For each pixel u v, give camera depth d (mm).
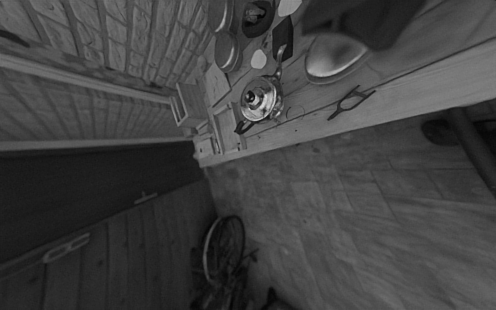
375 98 302
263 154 1659
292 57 395
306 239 1455
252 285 2165
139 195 1827
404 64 281
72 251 1440
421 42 272
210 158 774
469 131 616
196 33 656
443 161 886
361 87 312
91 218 1547
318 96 363
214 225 1917
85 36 616
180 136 2370
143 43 653
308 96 378
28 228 1369
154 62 751
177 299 1927
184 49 712
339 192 1184
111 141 1711
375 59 299
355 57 255
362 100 303
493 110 811
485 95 251
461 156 860
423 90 273
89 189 1573
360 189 1097
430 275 1012
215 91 626
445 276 983
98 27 589
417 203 961
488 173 569
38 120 1122
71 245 1406
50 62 821
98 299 1508
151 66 773
